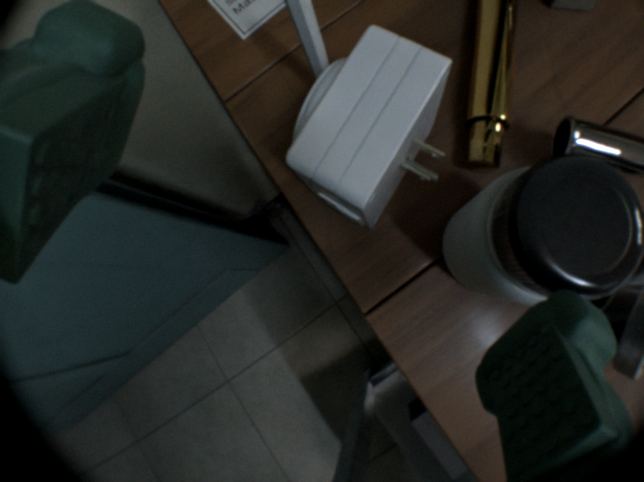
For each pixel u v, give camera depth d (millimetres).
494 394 73
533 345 71
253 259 850
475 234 117
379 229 198
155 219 420
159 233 453
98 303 499
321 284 969
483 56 185
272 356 950
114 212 354
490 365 79
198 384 965
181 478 915
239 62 236
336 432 883
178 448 935
